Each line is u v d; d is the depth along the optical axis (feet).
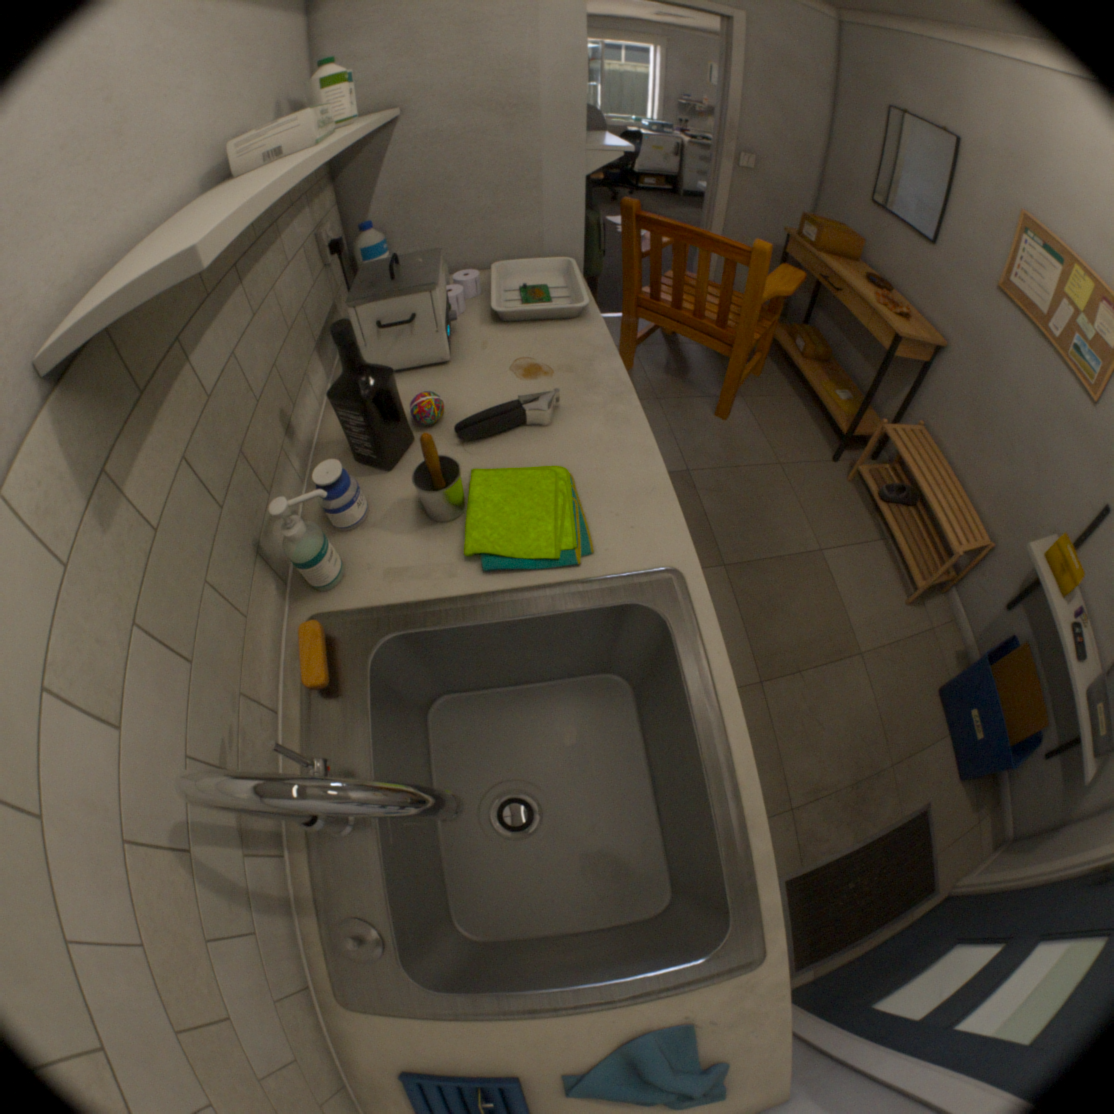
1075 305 1.712
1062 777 2.497
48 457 0.644
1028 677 3.463
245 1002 0.772
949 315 4.107
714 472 6.366
